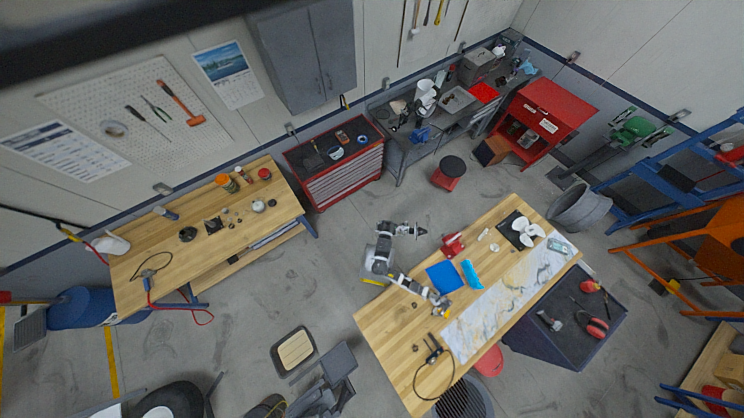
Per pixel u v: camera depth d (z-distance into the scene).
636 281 2.553
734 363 2.019
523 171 3.233
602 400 2.083
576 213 2.470
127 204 1.743
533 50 2.862
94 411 1.713
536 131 2.732
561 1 2.423
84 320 1.869
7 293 1.555
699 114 2.059
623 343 2.285
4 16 0.873
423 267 1.758
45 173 1.309
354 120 2.453
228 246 1.838
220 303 2.463
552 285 1.698
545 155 3.361
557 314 1.627
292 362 2.216
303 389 2.126
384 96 2.543
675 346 2.272
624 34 2.180
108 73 1.151
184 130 1.551
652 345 2.276
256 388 2.130
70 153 1.304
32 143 1.181
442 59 2.645
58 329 1.782
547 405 2.068
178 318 2.398
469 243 1.843
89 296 1.892
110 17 0.394
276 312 2.421
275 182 2.113
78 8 0.955
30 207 1.392
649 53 2.115
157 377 2.170
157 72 1.240
